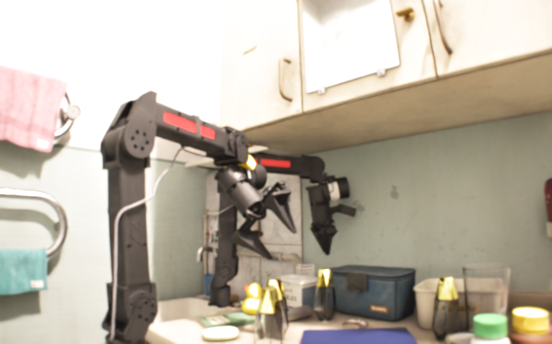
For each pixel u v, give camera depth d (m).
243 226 0.698
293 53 0.784
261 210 0.680
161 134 0.591
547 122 0.688
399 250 0.933
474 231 0.793
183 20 1.597
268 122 0.822
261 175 0.765
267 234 1.287
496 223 0.756
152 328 0.706
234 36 0.954
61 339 1.024
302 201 1.199
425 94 0.625
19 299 0.948
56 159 1.110
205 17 1.705
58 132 1.047
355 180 1.061
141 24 1.421
